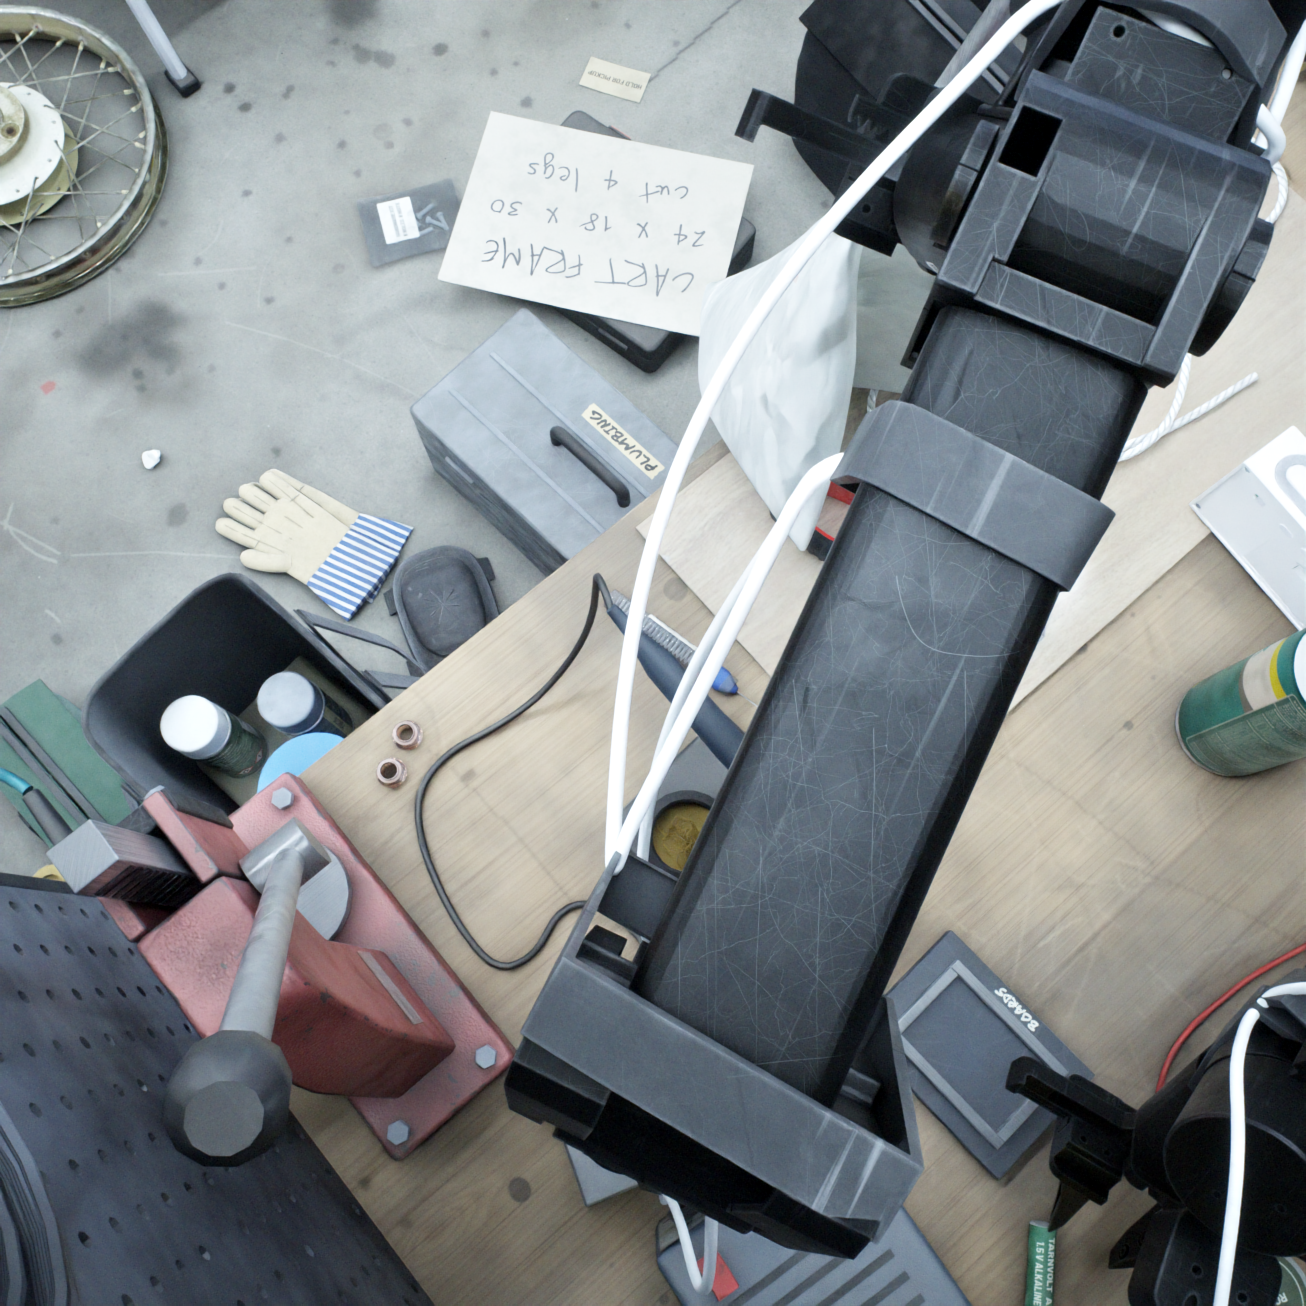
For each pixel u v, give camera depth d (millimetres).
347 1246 636
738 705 772
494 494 1621
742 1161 269
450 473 1747
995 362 292
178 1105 261
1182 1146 497
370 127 1974
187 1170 537
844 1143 267
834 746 284
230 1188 562
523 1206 700
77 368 1868
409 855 749
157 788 523
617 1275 691
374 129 1973
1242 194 289
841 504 802
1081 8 352
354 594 1755
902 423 289
